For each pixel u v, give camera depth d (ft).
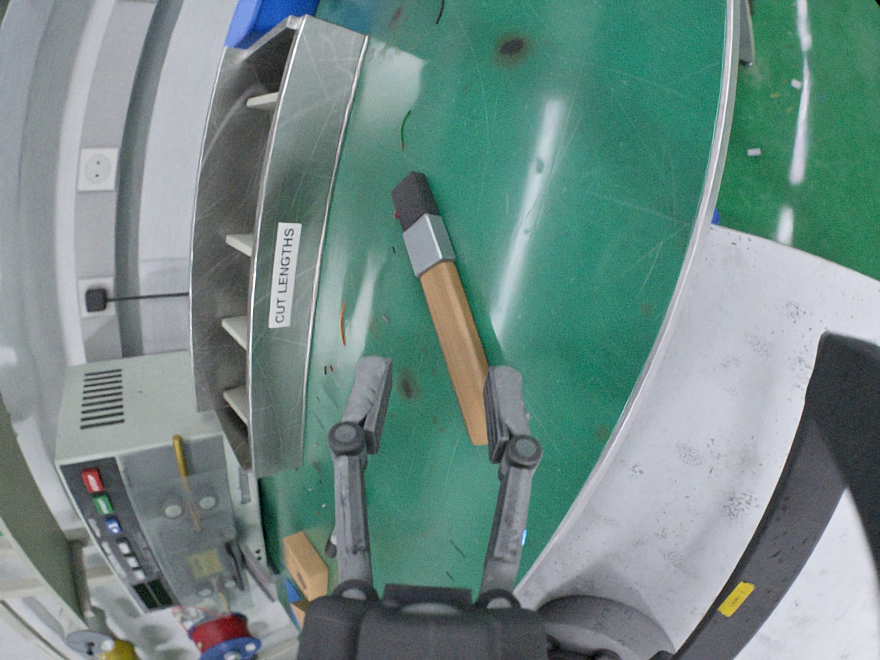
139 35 1.084
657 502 0.747
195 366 1.293
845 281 0.410
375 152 0.810
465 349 0.617
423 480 0.798
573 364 0.525
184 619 2.219
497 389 0.439
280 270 0.944
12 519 0.910
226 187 1.114
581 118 0.462
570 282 0.516
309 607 0.212
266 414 1.096
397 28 0.716
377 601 0.226
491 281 0.618
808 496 0.216
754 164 1.876
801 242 1.713
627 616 0.744
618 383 0.476
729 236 0.595
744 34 1.328
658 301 0.426
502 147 0.568
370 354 0.891
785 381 0.527
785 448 0.522
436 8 0.622
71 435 1.042
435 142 0.673
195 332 1.245
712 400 0.653
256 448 1.116
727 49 0.283
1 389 1.307
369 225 0.848
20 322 1.351
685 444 0.699
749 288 0.577
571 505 0.540
